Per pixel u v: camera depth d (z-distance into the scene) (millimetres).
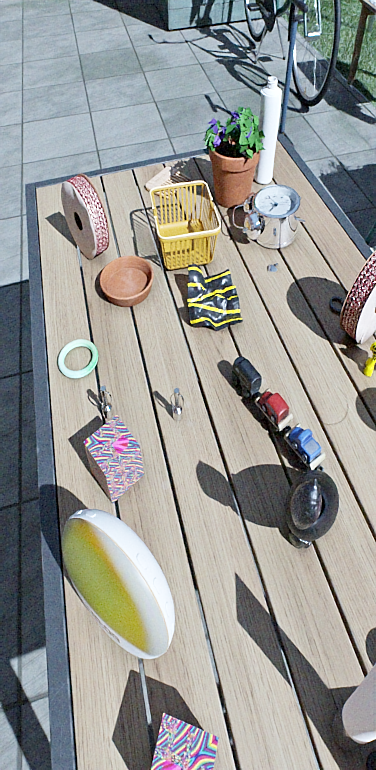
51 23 4293
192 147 2848
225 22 4206
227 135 983
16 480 1548
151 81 3456
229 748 498
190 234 890
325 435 737
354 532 633
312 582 595
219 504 662
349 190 2534
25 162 2787
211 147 1002
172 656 550
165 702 523
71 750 499
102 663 547
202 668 542
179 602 586
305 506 486
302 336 849
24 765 1105
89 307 905
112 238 1035
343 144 2836
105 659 550
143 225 1062
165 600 458
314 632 561
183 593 592
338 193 2518
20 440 1640
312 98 3053
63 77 3539
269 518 647
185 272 960
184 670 542
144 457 709
